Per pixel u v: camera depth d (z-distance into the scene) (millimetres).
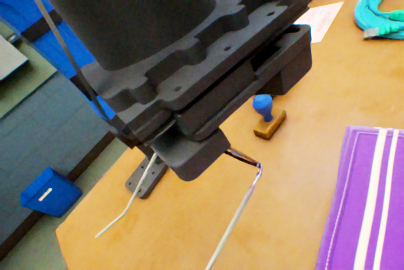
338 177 256
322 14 491
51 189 1676
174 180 385
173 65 68
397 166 233
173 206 349
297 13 80
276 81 80
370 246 203
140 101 61
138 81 61
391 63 322
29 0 223
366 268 195
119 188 446
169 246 307
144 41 70
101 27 68
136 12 65
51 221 1826
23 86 1642
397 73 307
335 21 454
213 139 69
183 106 58
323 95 345
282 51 72
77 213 461
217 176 344
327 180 261
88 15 66
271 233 253
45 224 1841
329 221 230
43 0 232
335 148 281
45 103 1775
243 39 64
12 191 1756
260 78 70
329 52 402
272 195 282
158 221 344
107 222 399
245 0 74
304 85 379
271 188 288
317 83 368
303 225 243
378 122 276
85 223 427
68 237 425
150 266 301
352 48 380
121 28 68
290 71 79
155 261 302
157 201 372
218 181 337
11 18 220
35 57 1652
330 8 491
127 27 67
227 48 65
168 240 314
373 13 391
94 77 88
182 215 329
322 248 218
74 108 1927
